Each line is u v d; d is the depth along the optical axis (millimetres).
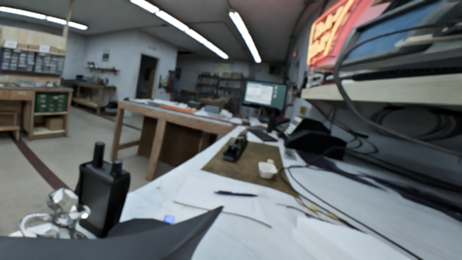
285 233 250
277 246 227
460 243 349
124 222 231
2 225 858
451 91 265
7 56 2435
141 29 4890
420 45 203
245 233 238
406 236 322
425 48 202
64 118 3036
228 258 200
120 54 5382
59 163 2054
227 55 6548
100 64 5998
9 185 1385
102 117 4818
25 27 5045
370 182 488
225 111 2045
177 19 3629
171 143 2243
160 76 5984
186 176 506
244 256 205
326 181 435
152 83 6085
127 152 2668
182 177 499
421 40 193
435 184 585
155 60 7032
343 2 1179
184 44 6005
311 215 295
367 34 263
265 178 440
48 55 3034
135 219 241
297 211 301
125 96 5181
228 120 1520
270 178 434
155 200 377
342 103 866
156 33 5108
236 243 220
